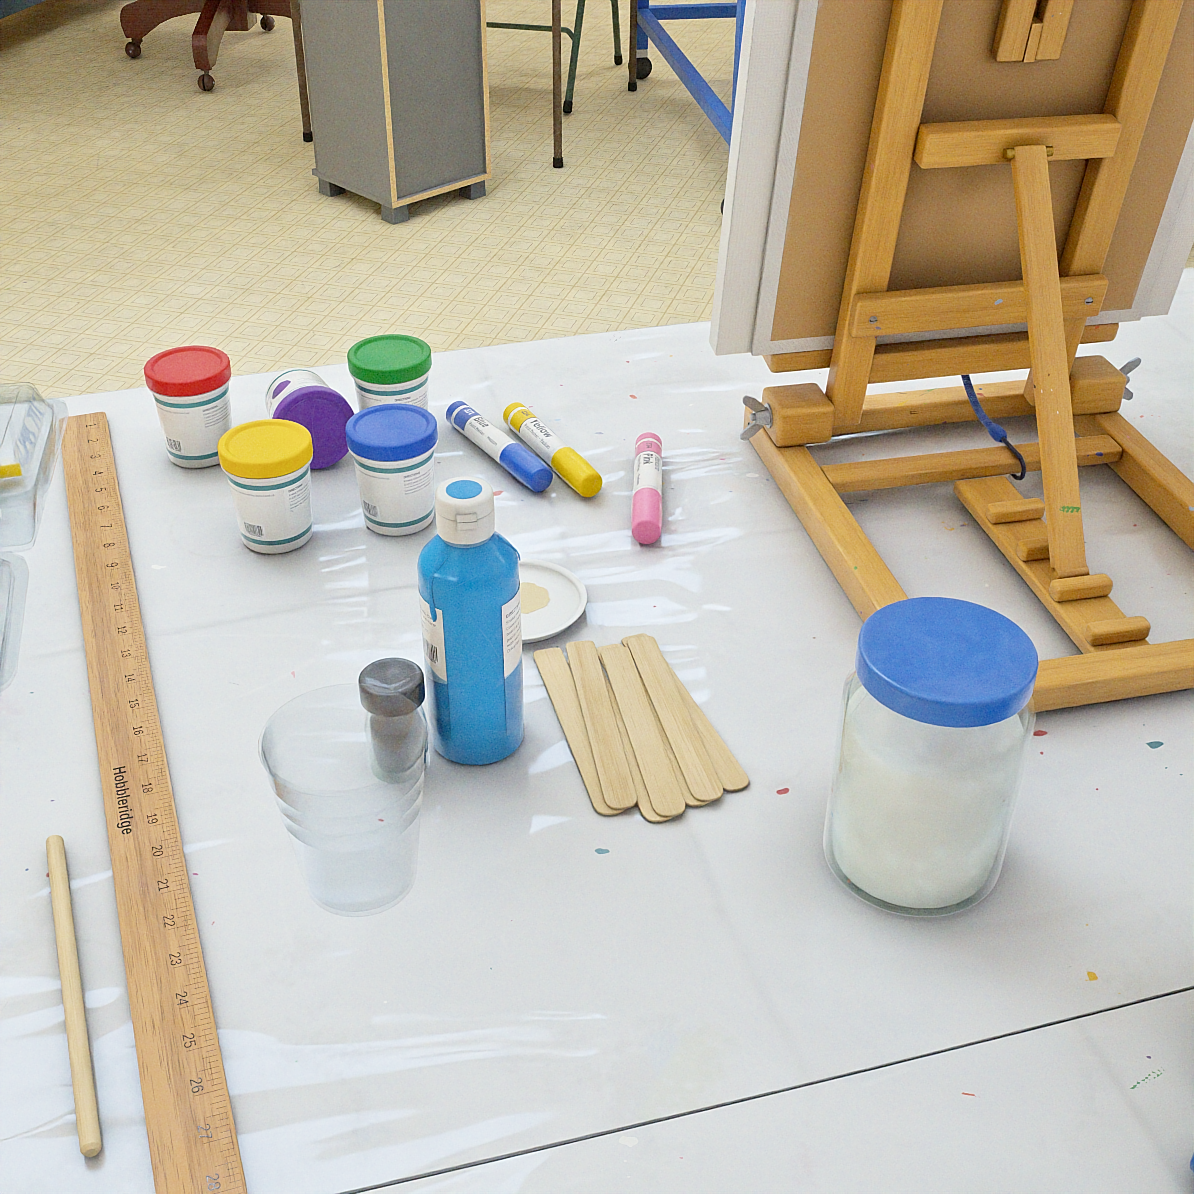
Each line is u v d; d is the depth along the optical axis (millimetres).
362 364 1061
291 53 4625
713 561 992
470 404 1171
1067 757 832
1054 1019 683
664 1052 667
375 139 3331
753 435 1075
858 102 919
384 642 916
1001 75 927
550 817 791
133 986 687
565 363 1231
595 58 4584
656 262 3256
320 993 693
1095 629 887
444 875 756
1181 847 774
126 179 3683
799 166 942
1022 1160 622
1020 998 693
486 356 1241
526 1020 681
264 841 775
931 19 870
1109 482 1080
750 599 956
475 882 752
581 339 1268
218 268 3220
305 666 896
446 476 1080
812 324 1033
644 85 4350
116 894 735
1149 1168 618
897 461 1053
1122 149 964
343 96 3354
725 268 991
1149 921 732
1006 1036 680
